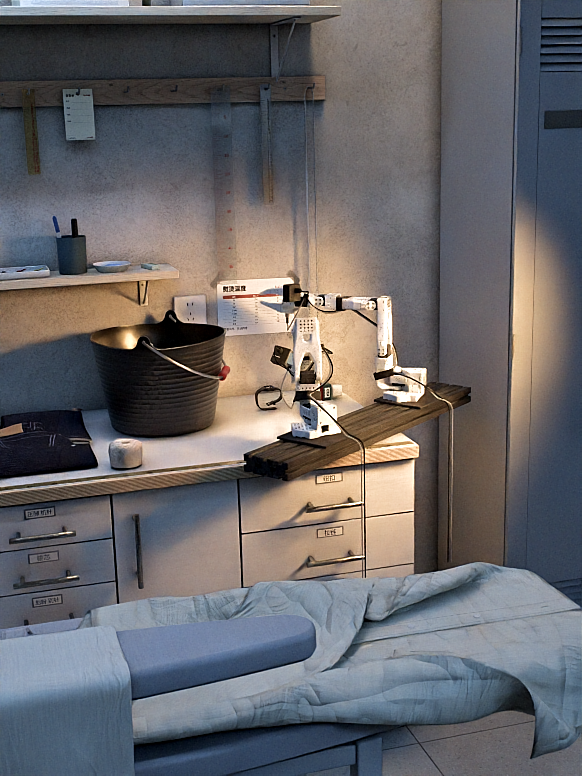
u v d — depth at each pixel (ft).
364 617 4.641
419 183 9.906
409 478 8.409
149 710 4.001
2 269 8.959
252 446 8.365
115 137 9.064
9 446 8.146
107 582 7.912
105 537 7.826
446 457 10.348
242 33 9.164
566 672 4.362
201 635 3.565
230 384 9.831
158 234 9.346
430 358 10.332
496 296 9.059
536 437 9.151
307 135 9.516
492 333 9.192
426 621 4.679
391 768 8.565
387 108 9.664
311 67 9.392
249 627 3.611
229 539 8.101
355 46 9.459
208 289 9.577
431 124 9.812
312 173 9.605
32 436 8.349
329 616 4.579
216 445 8.414
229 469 7.898
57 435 8.427
